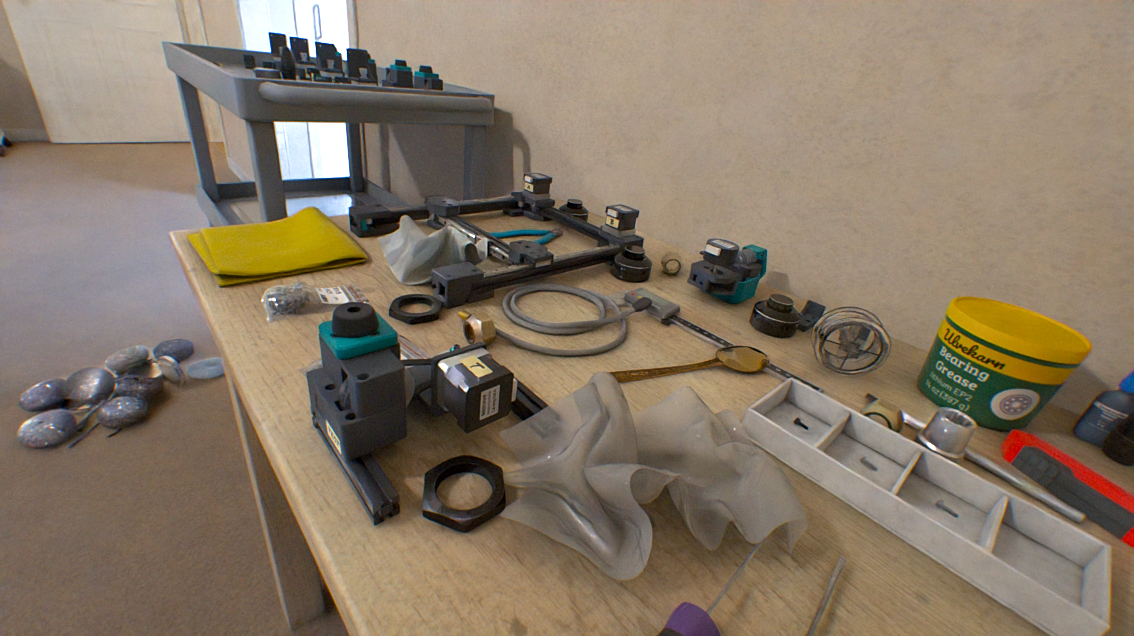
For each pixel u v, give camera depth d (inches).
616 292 22.78
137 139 145.40
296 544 31.40
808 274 25.06
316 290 18.63
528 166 39.75
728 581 9.75
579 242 28.43
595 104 33.03
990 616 10.33
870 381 18.41
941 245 20.68
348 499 10.92
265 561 38.59
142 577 36.37
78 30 128.64
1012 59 17.86
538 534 10.73
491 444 13.00
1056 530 11.84
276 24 102.05
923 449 13.60
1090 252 17.51
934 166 20.25
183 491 43.24
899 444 14.02
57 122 132.75
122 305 68.19
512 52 38.06
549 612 9.25
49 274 73.12
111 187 109.73
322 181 59.00
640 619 9.35
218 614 34.78
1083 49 16.56
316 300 18.63
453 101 33.66
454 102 33.72
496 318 19.14
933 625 9.99
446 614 8.98
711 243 21.04
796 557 11.03
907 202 21.22
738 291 22.90
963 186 19.71
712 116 27.00
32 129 133.36
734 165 26.69
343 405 11.39
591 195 35.23
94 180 112.45
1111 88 16.30
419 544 10.16
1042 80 17.43
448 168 49.15
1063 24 16.76
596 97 32.82
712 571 10.45
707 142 27.57
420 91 34.05
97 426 48.54
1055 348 14.76
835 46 21.90
